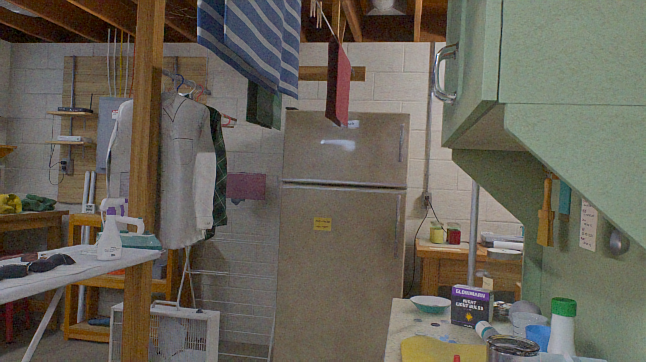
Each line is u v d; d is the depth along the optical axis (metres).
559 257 1.138
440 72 3.313
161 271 3.341
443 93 0.935
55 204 3.821
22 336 3.456
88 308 3.644
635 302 0.755
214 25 0.816
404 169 2.623
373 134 2.654
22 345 3.284
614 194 0.557
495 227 3.243
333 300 2.687
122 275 3.418
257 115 2.021
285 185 2.739
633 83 0.555
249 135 3.546
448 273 2.711
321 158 2.704
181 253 3.633
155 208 2.423
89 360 3.084
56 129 3.824
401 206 2.625
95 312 3.704
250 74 1.014
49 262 1.513
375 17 3.510
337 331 2.682
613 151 0.558
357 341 2.662
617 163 0.557
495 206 3.243
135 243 2.075
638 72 0.554
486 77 0.584
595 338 0.904
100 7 3.109
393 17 3.487
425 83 3.328
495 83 0.582
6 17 3.372
